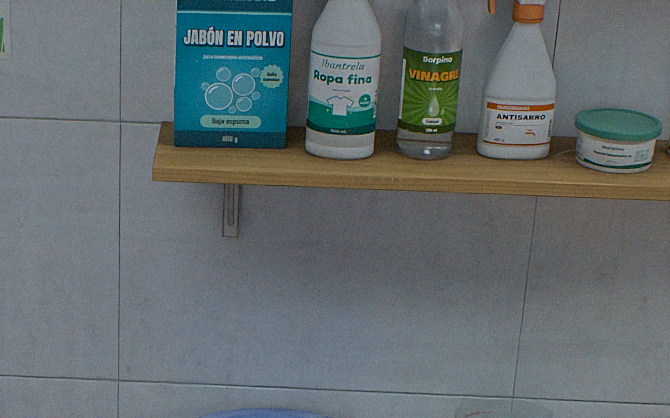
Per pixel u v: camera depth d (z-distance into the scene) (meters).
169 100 2.015
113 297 2.130
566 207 2.046
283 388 2.175
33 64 2.005
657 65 1.965
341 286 2.107
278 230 2.080
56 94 2.020
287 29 1.875
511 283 2.093
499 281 2.093
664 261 2.070
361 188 1.868
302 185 1.870
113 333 2.152
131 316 2.141
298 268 2.100
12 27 1.987
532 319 2.113
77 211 2.083
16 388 2.194
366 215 2.065
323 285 2.108
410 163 1.900
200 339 2.149
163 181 2.060
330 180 1.866
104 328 2.150
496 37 1.961
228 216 2.040
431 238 2.073
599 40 1.956
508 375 2.148
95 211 2.082
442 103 1.881
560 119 2.000
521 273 2.087
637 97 1.983
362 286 2.106
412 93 1.883
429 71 1.864
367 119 1.887
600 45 1.959
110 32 1.983
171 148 1.930
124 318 2.142
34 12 1.978
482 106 1.911
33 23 1.984
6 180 2.070
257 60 1.891
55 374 2.182
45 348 2.167
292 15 1.963
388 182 1.863
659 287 2.085
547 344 2.126
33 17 1.981
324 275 2.102
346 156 1.900
